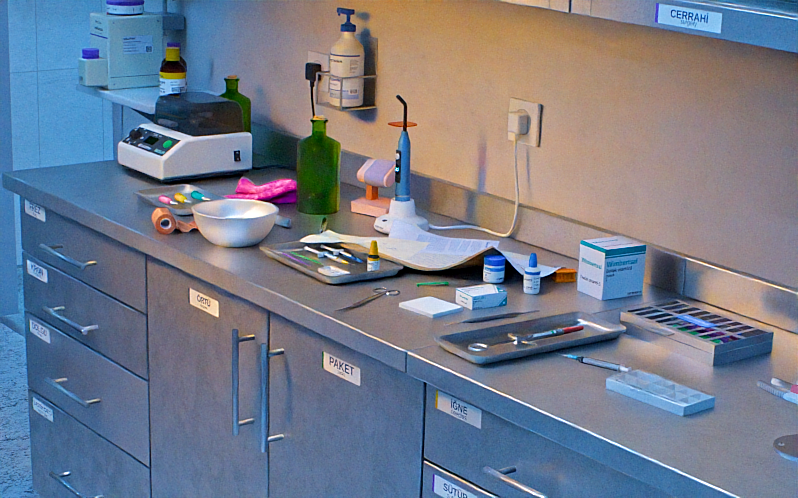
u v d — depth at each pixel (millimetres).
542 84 3070
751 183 2709
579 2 2482
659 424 2228
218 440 3079
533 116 3089
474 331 2544
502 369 2422
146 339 3243
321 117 3275
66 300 3510
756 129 2679
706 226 2805
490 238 3178
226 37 3927
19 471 4266
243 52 3878
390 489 2652
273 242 3078
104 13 3996
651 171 2886
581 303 2774
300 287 2793
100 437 3493
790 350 2574
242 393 2976
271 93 3812
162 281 3147
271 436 2878
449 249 3063
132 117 4374
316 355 2757
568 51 2999
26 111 5637
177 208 3232
